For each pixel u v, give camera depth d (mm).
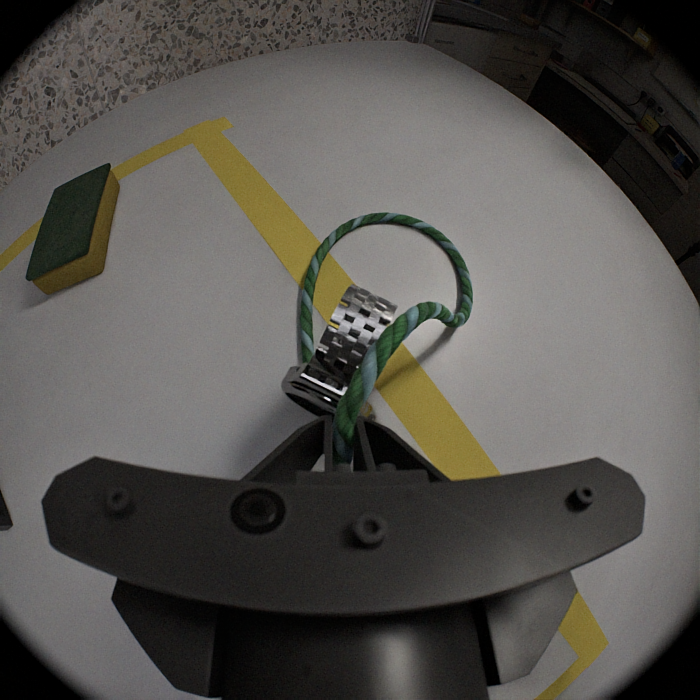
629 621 134
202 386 183
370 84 336
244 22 289
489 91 389
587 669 117
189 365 187
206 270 210
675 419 215
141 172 242
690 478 192
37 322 180
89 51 178
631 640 123
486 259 241
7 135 175
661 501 182
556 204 288
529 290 236
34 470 142
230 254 217
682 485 189
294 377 124
